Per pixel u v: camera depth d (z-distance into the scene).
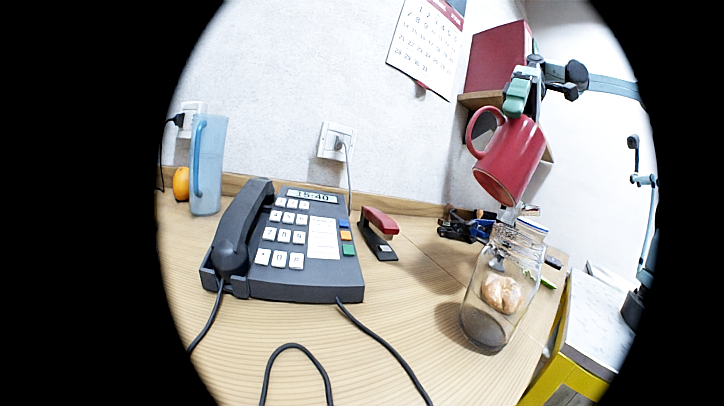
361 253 0.302
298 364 0.096
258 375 0.068
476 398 0.103
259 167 0.357
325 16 0.328
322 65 0.379
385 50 0.461
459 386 0.115
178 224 0.115
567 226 0.798
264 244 0.164
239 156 0.314
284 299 0.143
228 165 0.299
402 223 0.537
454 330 0.184
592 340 0.107
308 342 0.119
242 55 0.235
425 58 0.537
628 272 0.392
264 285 0.130
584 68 0.173
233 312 0.098
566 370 0.106
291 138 0.391
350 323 0.158
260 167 0.358
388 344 0.144
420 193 0.688
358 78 0.447
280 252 0.163
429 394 0.106
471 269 0.355
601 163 0.605
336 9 0.335
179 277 0.067
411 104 0.567
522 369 0.129
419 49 0.514
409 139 0.600
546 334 0.180
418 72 0.539
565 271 0.470
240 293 0.114
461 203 0.854
